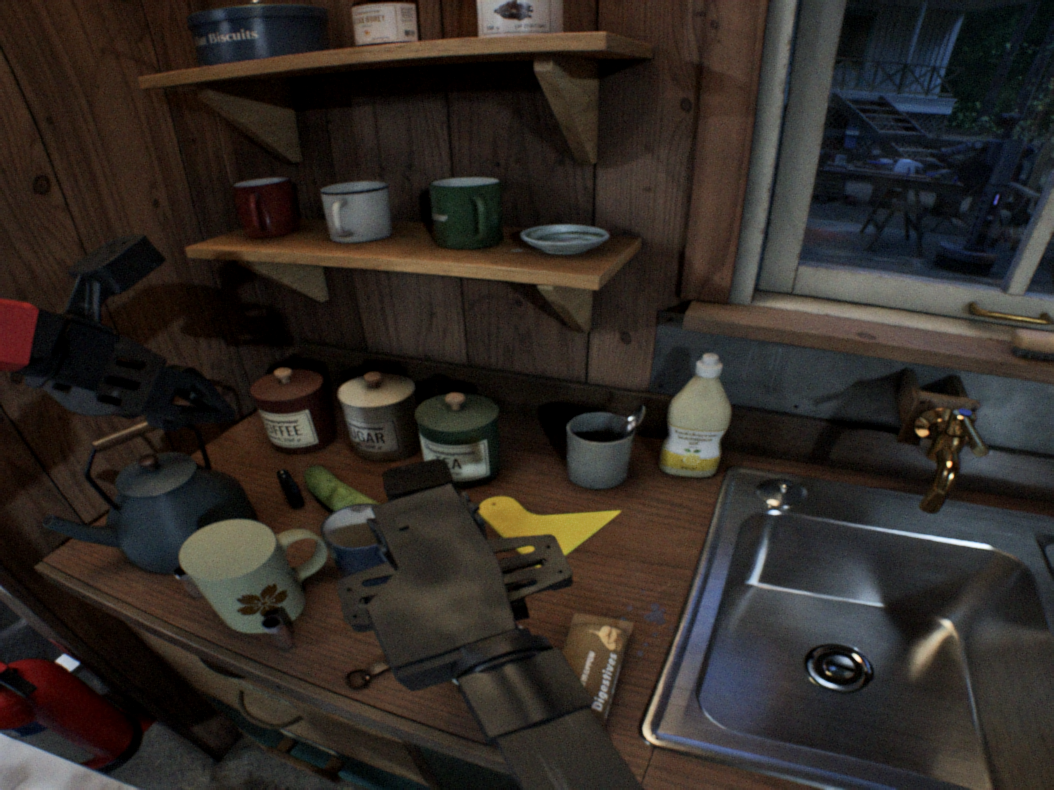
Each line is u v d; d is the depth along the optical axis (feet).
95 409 1.136
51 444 2.421
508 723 0.748
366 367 3.483
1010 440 2.405
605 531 2.469
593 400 3.059
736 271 2.445
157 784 3.694
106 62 2.143
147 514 2.130
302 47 2.017
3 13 1.791
